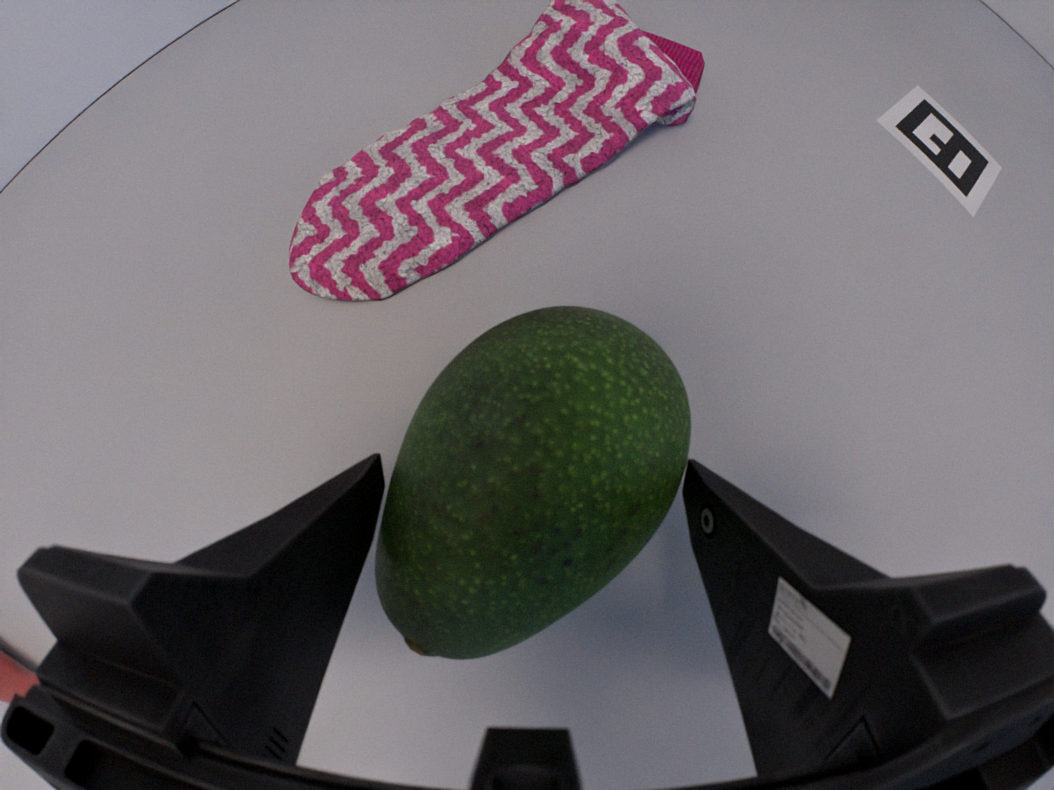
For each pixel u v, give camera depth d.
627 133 0.189
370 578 0.157
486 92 0.204
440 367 0.176
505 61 0.202
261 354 0.180
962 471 0.158
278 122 0.216
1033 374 0.168
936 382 0.169
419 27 0.233
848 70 0.221
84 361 0.183
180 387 0.178
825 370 0.172
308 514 0.092
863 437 0.164
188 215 0.202
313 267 0.181
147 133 0.224
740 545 0.092
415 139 0.197
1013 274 0.183
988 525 0.151
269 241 0.195
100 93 0.241
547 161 0.191
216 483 0.166
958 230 0.190
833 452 0.163
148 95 0.235
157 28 0.236
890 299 0.179
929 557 0.150
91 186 0.216
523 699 0.144
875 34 0.235
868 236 0.188
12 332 0.191
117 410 0.176
